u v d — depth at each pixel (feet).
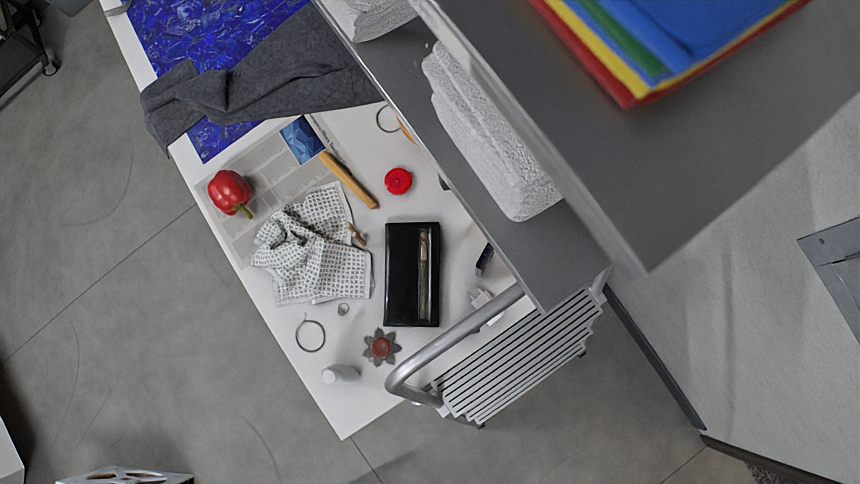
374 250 3.472
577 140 0.844
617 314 6.180
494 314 2.529
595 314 3.948
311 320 3.403
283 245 3.340
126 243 6.702
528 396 6.125
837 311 2.395
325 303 3.427
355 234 3.161
